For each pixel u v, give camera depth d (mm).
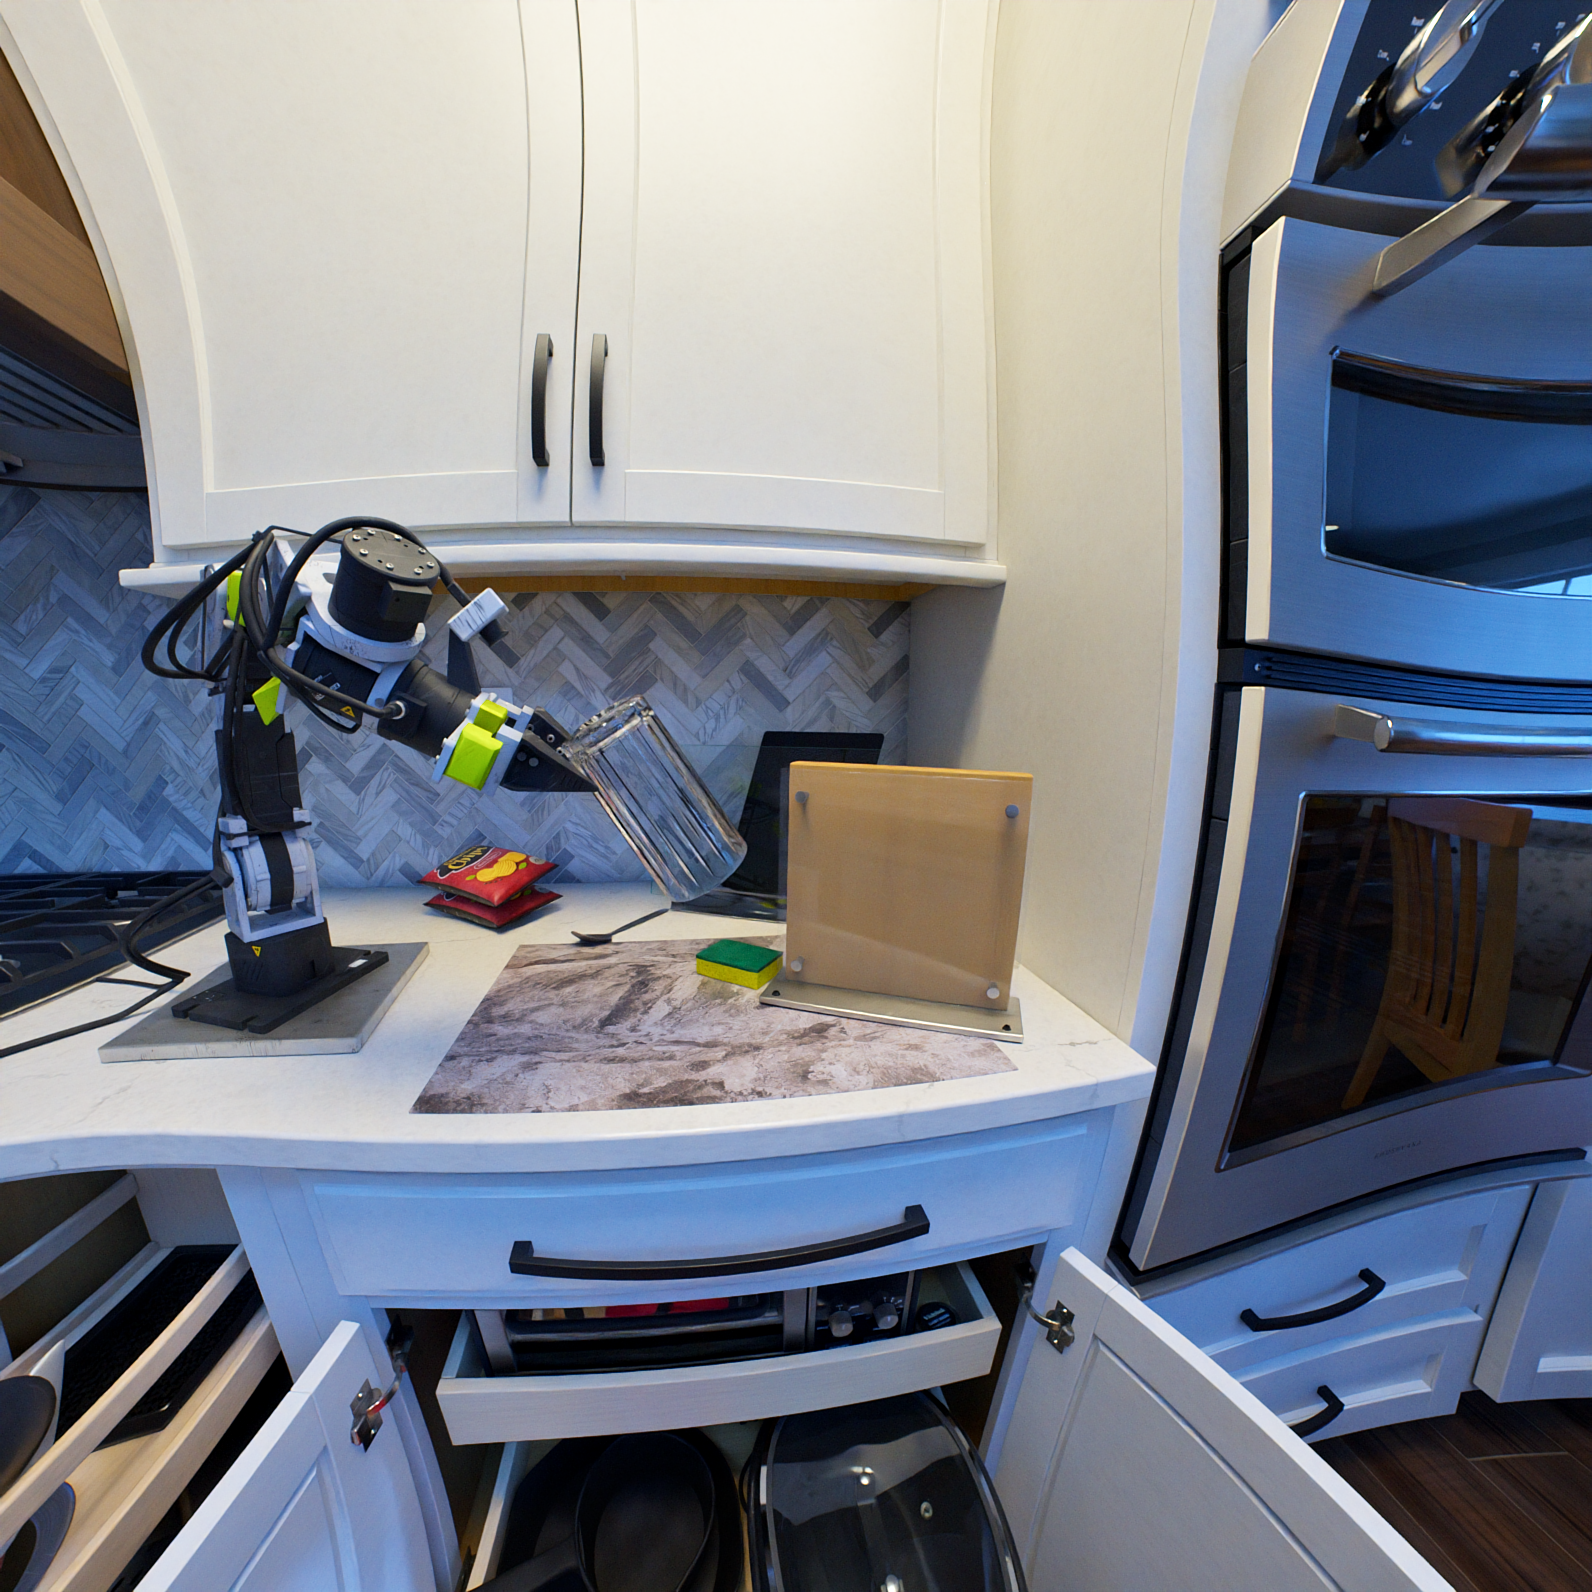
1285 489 369
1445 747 351
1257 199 344
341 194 499
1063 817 598
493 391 568
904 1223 445
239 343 510
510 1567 529
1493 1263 687
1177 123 362
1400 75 322
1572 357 387
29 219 436
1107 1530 446
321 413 540
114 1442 359
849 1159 452
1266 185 339
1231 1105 472
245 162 484
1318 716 409
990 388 659
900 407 638
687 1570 505
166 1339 342
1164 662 449
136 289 482
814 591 963
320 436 545
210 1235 500
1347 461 382
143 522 764
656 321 580
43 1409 291
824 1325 560
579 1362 544
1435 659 423
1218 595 428
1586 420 425
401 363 545
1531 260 365
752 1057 487
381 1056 461
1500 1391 749
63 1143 327
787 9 528
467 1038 498
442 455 573
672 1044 505
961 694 823
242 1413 429
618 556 615
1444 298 360
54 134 475
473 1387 480
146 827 851
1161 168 375
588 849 985
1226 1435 354
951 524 665
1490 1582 698
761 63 534
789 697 990
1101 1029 523
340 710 340
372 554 296
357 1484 387
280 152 486
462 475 574
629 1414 509
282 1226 405
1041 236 527
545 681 925
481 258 534
